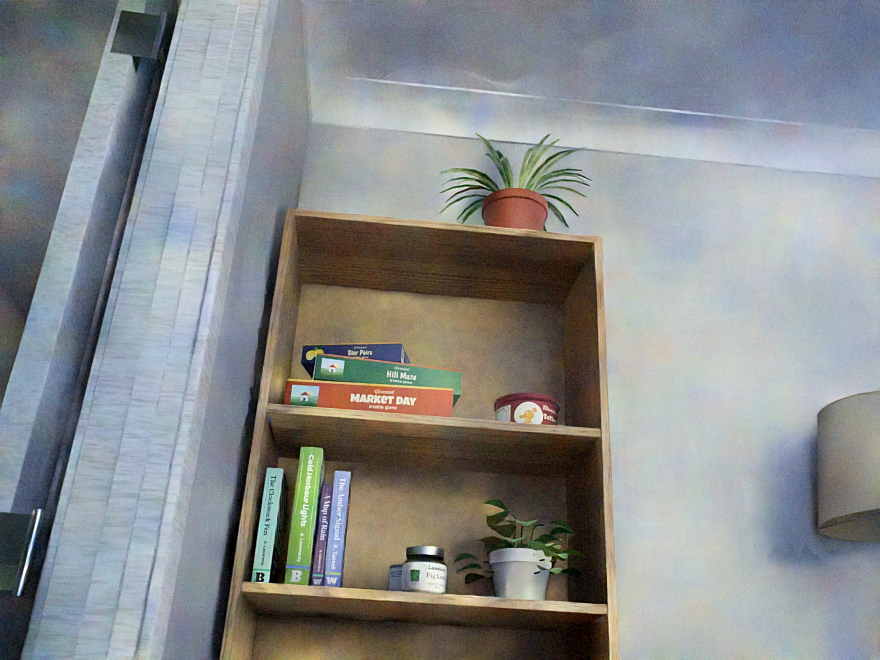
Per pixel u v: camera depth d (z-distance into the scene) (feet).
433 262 5.806
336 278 6.078
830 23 6.048
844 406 5.442
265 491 4.749
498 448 5.203
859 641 5.521
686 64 6.478
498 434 4.964
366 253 5.740
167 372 3.277
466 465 5.561
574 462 5.389
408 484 5.606
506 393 5.949
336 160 6.754
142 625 2.906
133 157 4.260
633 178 6.954
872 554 5.780
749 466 5.970
